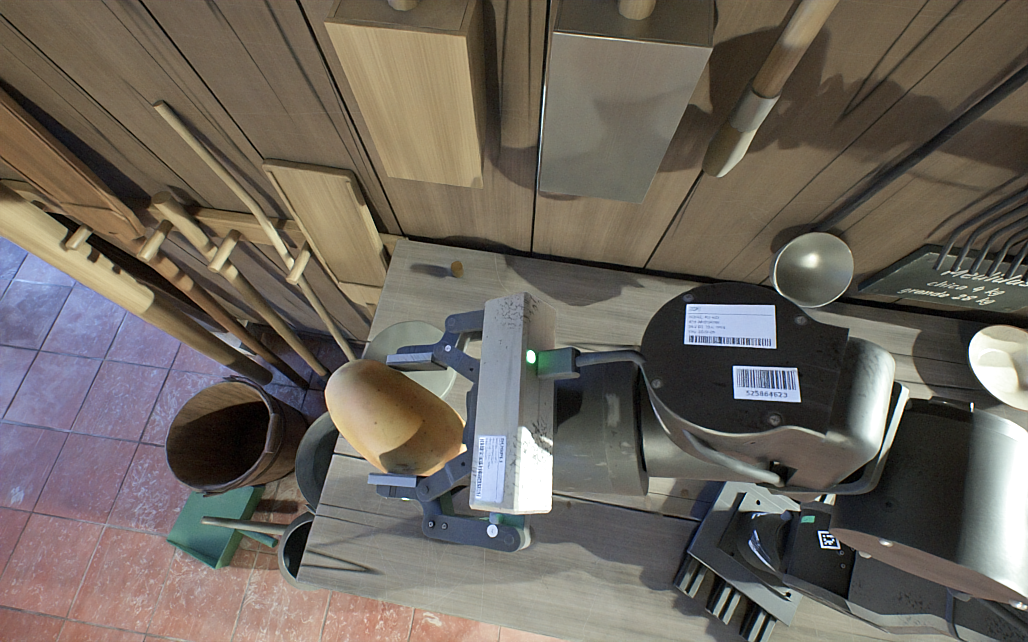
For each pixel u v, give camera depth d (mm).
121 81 501
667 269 682
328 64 436
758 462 169
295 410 1380
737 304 156
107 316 1592
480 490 171
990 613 307
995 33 305
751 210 521
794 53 305
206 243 776
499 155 507
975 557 141
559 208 583
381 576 541
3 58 500
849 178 449
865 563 371
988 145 387
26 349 1556
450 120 390
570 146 394
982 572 139
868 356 135
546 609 525
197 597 1272
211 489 1097
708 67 365
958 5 294
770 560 453
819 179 457
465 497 571
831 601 370
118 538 1332
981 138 382
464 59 329
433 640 1222
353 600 1261
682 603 524
